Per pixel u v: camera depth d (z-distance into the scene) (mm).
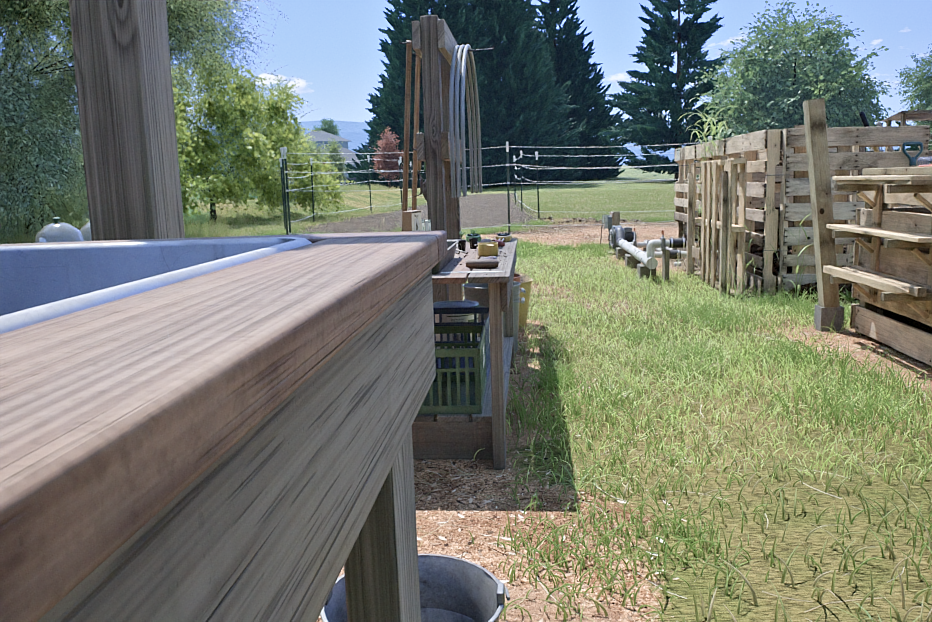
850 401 2784
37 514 95
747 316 4644
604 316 4808
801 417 2729
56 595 98
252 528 196
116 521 113
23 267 536
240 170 19456
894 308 3716
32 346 178
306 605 240
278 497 216
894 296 3332
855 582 1641
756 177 6538
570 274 6926
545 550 1824
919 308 3333
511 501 2146
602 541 1839
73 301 241
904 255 3602
